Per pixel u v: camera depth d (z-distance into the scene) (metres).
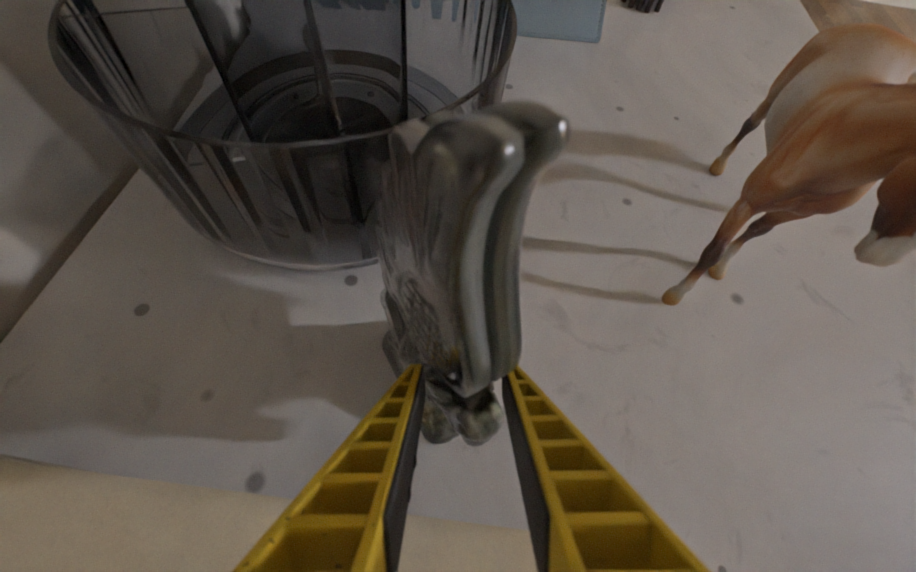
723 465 0.208
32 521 0.144
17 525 0.143
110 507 0.148
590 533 0.069
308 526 0.069
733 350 0.243
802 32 0.459
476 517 0.187
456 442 0.204
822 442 0.218
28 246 0.234
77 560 0.140
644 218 0.292
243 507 0.152
